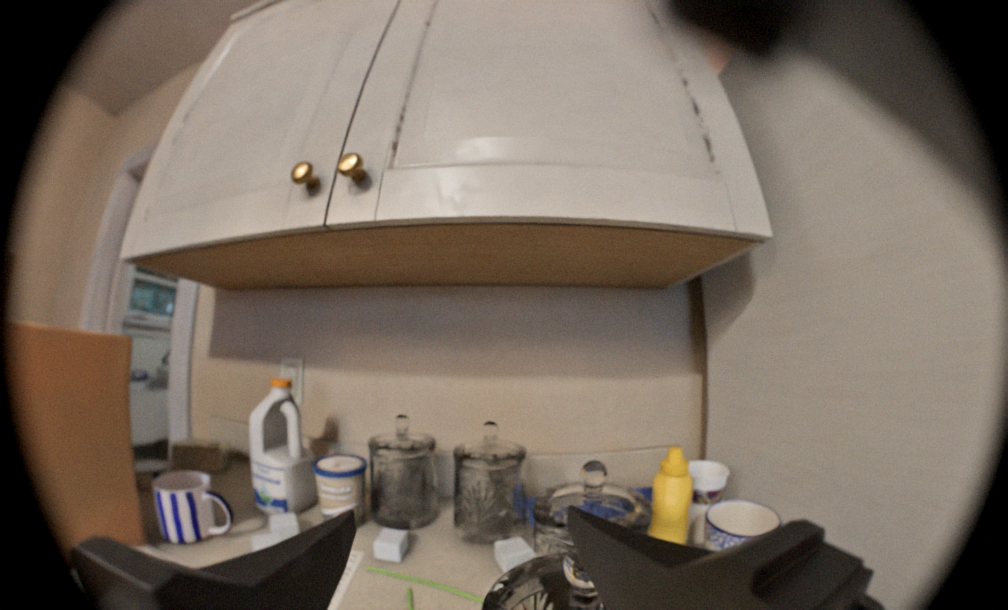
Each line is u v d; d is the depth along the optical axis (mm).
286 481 382
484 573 316
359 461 442
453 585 288
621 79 356
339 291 636
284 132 347
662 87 355
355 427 588
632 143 335
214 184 339
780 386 341
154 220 331
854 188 207
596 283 598
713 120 345
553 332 620
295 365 604
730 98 394
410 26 381
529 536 411
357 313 628
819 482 242
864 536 156
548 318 624
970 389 85
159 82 826
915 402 140
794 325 321
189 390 589
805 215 290
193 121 368
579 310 627
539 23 379
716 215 319
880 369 186
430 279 578
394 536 347
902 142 134
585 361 610
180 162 351
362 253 420
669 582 50
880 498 153
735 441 427
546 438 586
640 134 338
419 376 607
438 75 357
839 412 234
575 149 337
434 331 621
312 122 349
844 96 185
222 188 340
